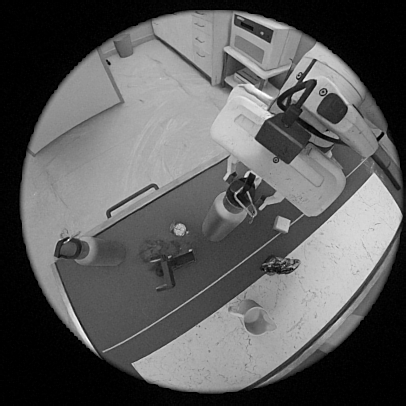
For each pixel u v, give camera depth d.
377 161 0.668
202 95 1.903
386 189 0.635
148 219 0.571
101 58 1.302
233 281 0.510
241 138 0.231
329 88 0.135
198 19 1.374
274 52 1.216
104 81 1.519
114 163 1.563
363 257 0.536
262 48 1.239
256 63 1.392
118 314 0.466
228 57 1.728
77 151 1.611
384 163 0.645
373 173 0.660
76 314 0.455
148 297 0.488
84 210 1.396
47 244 1.278
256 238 0.557
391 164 0.647
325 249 0.546
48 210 1.385
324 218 0.585
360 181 0.643
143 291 0.493
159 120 1.755
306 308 0.482
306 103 0.154
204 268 0.521
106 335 0.441
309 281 0.510
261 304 0.487
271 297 0.494
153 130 1.706
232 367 0.422
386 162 0.648
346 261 0.532
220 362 0.428
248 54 1.395
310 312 0.477
